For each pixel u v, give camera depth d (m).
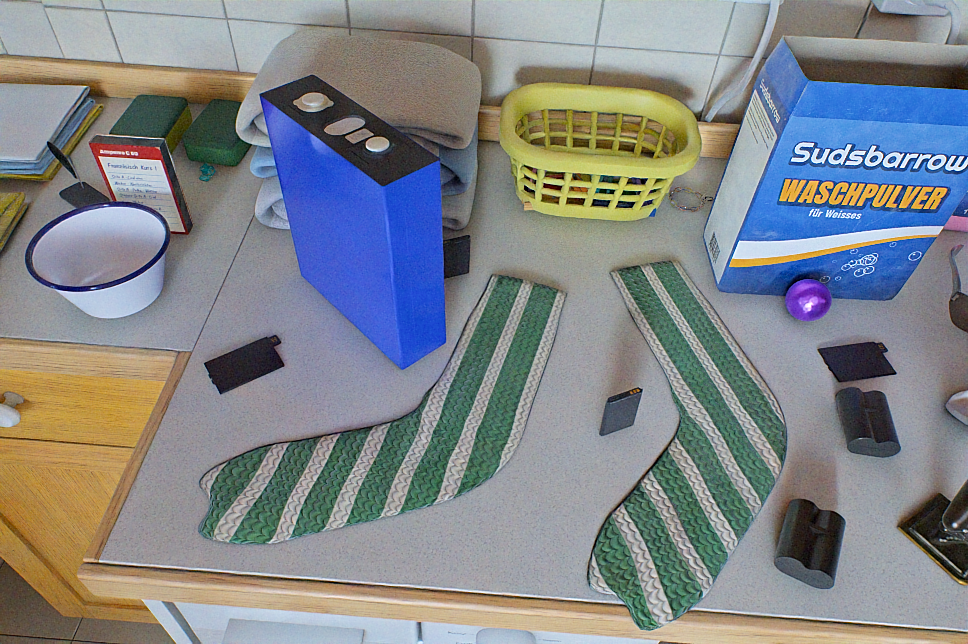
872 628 0.512
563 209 0.796
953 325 0.726
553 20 0.851
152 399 0.751
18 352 0.656
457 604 0.510
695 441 0.610
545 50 0.879
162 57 0.918
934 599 0.528
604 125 0.847
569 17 0.847
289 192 0.642
